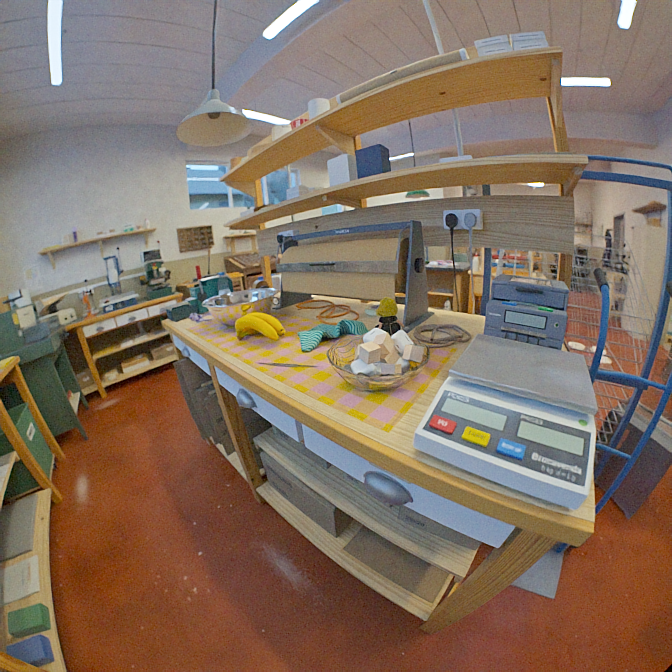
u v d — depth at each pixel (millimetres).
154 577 658
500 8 695
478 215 671
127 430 1664
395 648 424
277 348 742
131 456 1391
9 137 1023
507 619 396
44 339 1192
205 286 1293
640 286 1803
